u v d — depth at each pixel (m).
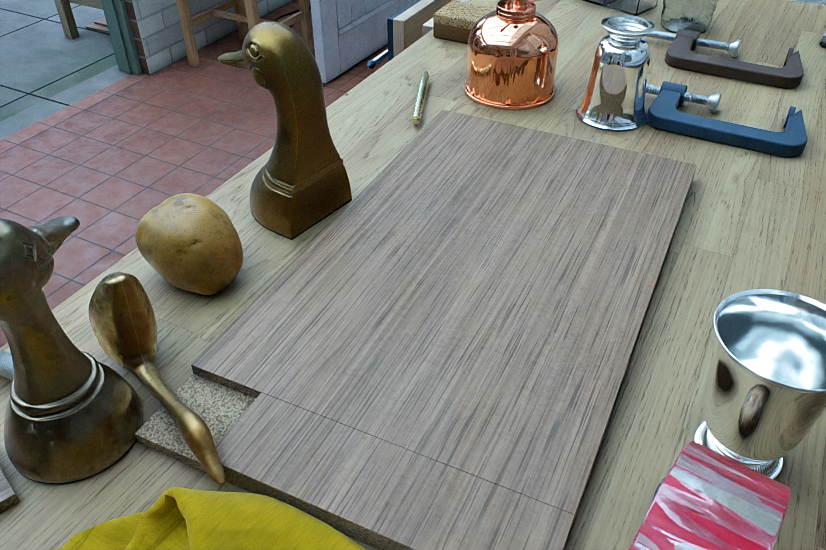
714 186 0.736
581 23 1.082
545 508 0.430
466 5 1.041
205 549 0.391
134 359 0.520
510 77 0.841
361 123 0.837
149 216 0.581
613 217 0.662
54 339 0.433
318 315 0.559
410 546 0.411
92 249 2.101
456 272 0.600
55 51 3.205
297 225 0.661
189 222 0.570
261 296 0.576
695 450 0.343
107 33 3.368
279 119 0.621
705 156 0.783
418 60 0.975
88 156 2.507
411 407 0.489
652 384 0.530
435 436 0.470
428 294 0.578
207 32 3.239
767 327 0.458
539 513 0.427
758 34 1.052
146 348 0.523
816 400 0.403
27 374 0.434
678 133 0.819
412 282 0.590
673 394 0.522
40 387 0.438
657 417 0.506
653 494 0.458
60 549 0.425
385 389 0.501
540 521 0.423
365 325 0.550
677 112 0.824
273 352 0.528
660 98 0.849
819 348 0.442
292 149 0.626
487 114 0.856
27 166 2.454
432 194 0.690
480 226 0.650
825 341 0.438
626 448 0.486
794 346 0.456
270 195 0.654
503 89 0.852
